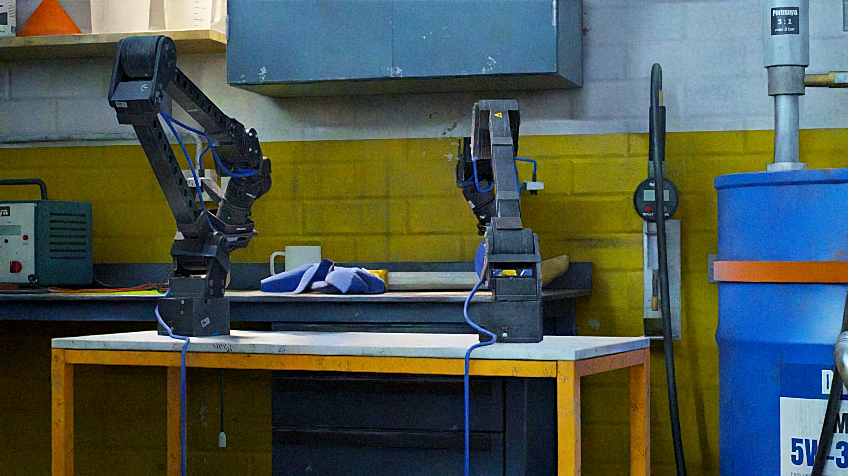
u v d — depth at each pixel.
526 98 3.620
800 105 3.464
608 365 2.557
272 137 3.777
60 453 2.794
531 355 2.436
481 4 3.340
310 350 2.592
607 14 3.575
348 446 3.103
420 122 3.684
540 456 3.359
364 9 3.406
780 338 2.833
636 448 2.734
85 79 3.904
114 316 3.235
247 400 3.787
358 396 3.099
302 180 3.757
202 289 2.865
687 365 3.522
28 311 3.285
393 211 3.699
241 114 3.798
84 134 3.877
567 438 2.411
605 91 3.574
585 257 3.582
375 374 3.090
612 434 3.563
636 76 3.557
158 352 2.714
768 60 2.956
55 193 3.922
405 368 2.524
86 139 3.877
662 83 3.542
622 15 3.566
